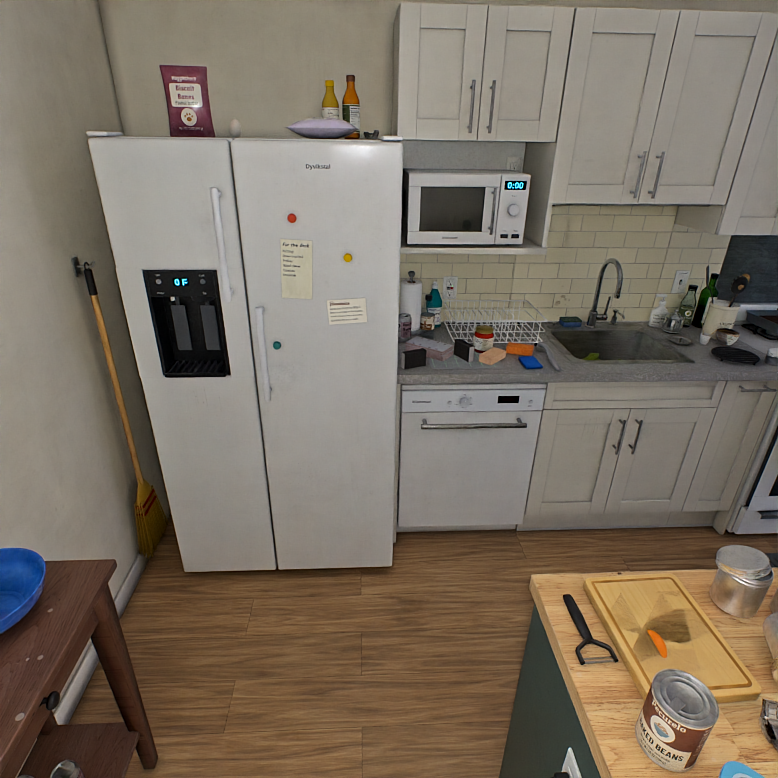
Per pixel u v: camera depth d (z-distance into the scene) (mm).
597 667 898
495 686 1803
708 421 2211
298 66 2056
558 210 2350
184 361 1848
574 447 2247
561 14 1747
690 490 2380
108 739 1442
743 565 968
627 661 891
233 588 2178
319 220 1573
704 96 1888
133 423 2195
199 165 1488
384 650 1924
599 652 925
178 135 1745
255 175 1507
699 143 1960
